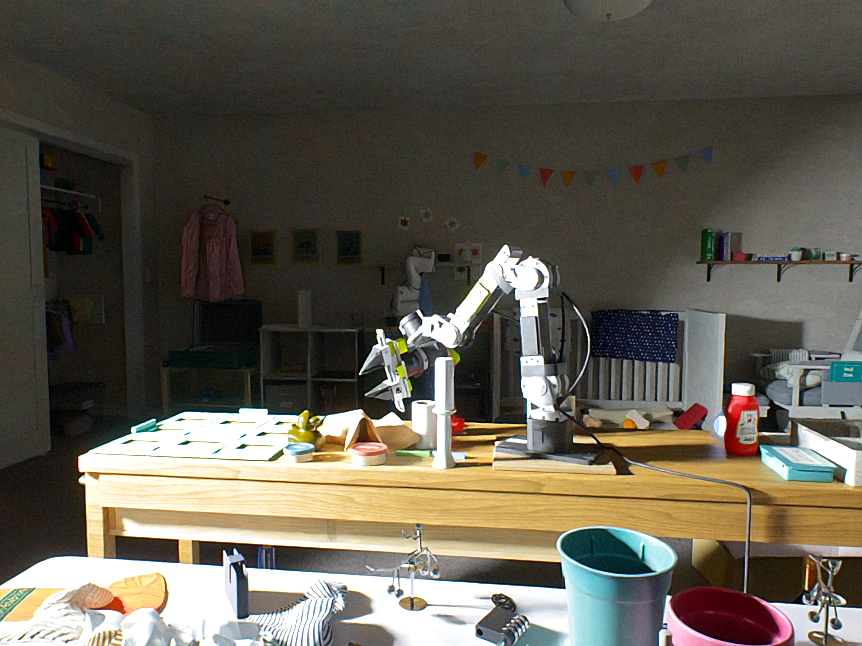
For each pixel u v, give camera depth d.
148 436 1.461
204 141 4.984
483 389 4.807
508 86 4.208
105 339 4.997
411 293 3.877
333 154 4.857
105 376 5.019
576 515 1.194
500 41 3.412
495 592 1.063
